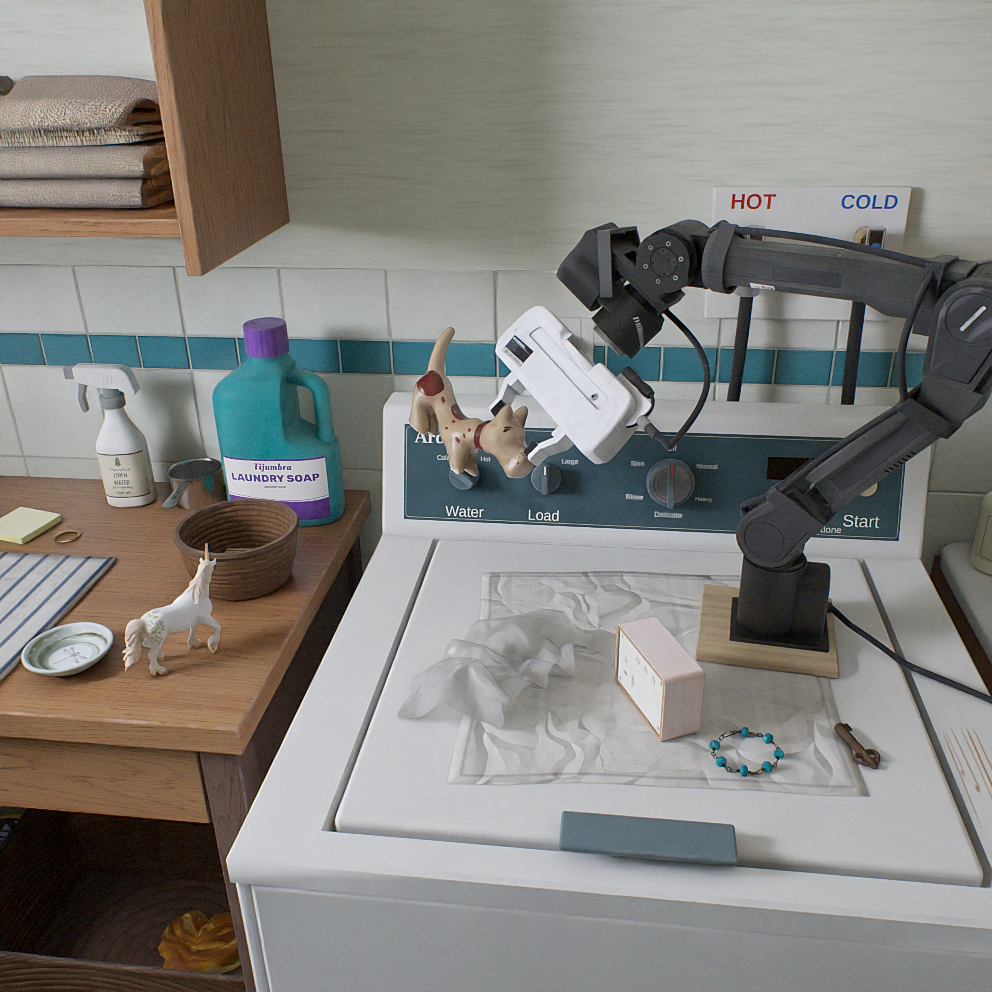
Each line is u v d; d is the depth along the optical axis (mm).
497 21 1184
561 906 772
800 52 1157
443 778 863
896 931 738
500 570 1181
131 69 1265
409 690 976
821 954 759
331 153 1279
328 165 1287
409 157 1269
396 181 1285
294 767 888
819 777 854
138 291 1395
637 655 919
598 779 857
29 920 1638
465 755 888
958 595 1296
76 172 1066
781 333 1303
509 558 1207
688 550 1230
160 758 1072
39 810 1667
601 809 826
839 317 1276
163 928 1684
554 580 1157
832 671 975
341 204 1307
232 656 1111
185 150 1004
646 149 1227
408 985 838
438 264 1327
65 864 1741
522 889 769
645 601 1113
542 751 891
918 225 1226
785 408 1222
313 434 1366
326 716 951
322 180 1297
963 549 1377
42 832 1675
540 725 923
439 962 820
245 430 1321
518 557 1209
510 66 1205
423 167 1272
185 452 1504
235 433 1326
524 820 816
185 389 1455
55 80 1175
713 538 1227
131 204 1079
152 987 1379
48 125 1049
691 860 759
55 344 1450
